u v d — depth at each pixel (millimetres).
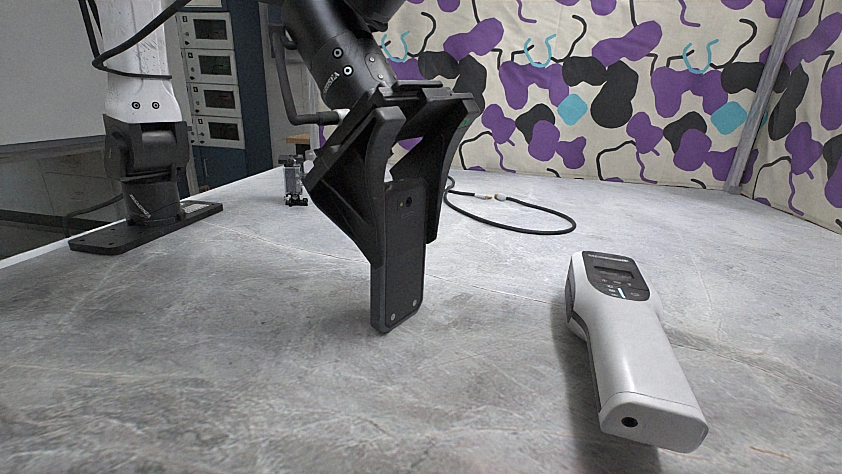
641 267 351
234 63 2254
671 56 892
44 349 290
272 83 2573
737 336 351
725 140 929
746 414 262
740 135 921
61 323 322
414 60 990
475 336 332
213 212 601
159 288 383
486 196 760
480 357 306
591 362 254
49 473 201
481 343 323
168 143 484
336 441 227
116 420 233
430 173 323
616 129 959
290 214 622
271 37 292
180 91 1909
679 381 204
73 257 439
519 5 909
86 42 1448
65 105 1400
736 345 338
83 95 1458
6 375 264
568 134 991
